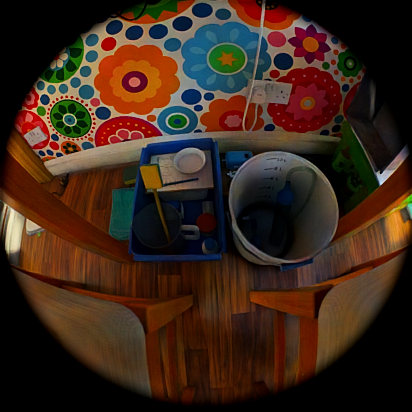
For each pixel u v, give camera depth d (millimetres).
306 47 334
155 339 183
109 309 136
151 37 326
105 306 138
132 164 773
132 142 687
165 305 227
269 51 374
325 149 729
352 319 106
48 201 229
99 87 439
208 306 524
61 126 535
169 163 610
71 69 339
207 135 684
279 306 260
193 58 406
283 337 270
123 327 127
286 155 456
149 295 542
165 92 507
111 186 730
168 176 588
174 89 500
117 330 121
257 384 354
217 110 587
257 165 475
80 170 783
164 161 615
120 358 105
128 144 690
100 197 710
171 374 241
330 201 406
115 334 118
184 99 539
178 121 623
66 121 522
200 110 584
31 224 618
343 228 411
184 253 600
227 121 633
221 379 392
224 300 531
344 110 524
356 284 129
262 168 494
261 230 622
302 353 161
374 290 114
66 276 558
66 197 720
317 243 398
